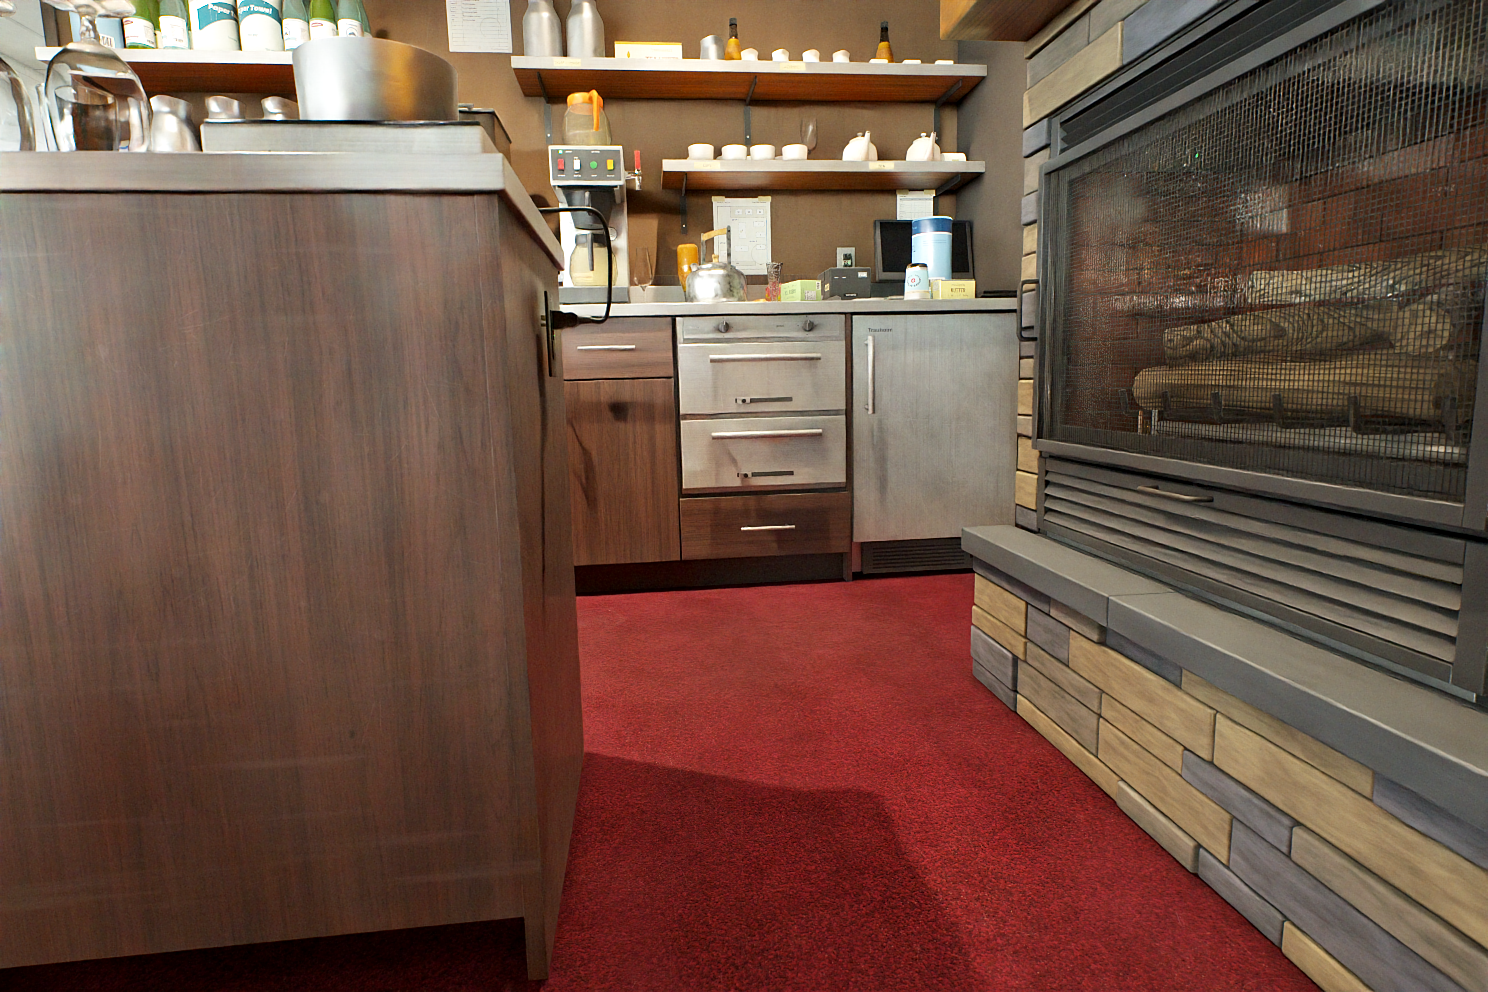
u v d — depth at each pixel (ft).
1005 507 8.598
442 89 3.098
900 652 6.332
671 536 8.168
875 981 2.920
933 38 9.790
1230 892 3.264
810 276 10.012
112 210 2.457
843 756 4.639
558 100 9.390
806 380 8.096
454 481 2.687
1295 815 2.918
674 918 3.287
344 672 2.732
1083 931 3.151
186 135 8.482
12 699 2.618
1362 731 2.497
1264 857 3.070
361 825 2.812
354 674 2.737
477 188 2.540
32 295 2.463
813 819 3.991
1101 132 4.298
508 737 2.830
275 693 2.714
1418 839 2.447
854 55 9.709
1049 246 5.079
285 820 2.778
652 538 8.148
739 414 8.137
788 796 4.215
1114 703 4.036
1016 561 4.817
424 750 2.801
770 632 6.906
